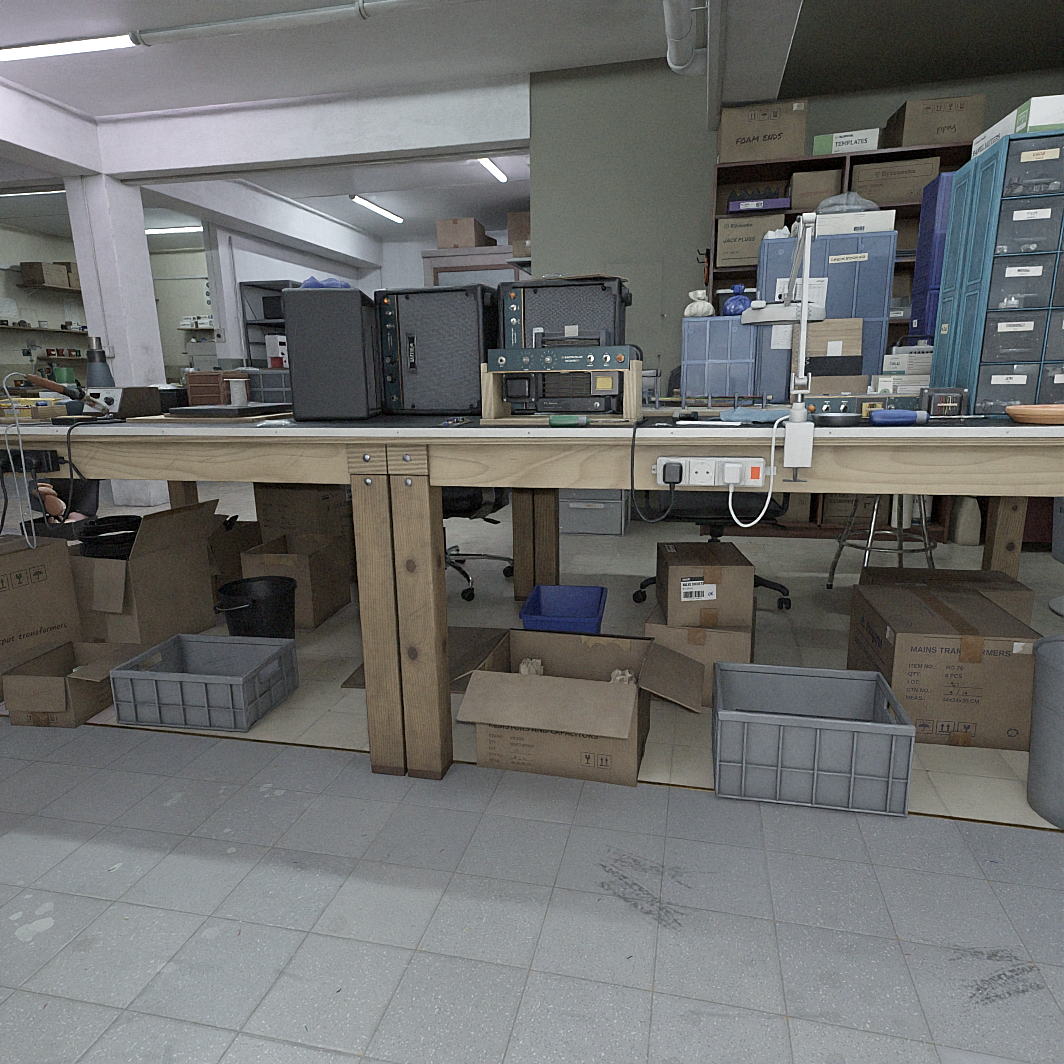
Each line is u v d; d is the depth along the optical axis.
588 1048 1.069
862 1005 1.136
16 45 4.004
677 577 2.072
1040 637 1.814
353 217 8.238
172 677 2.011
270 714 2.133
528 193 7.266
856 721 1.565
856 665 2.224
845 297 2.252
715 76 3.468
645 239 4.438
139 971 1.225
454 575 3.576
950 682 1.864
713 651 2.087
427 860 1.480
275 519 3.367
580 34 3.911
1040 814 1.597
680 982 1.179
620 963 1.218
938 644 1.848
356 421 1.809
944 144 3.644
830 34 3.349
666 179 4.340
